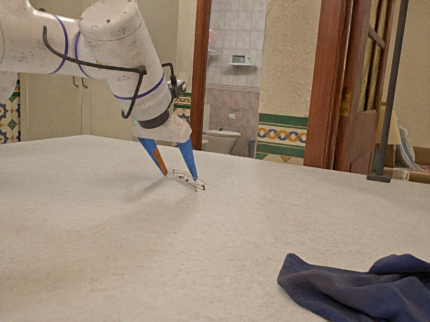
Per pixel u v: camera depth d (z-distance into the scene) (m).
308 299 0.438
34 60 0.661
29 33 0.636
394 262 0.471
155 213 0.701
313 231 0.672
